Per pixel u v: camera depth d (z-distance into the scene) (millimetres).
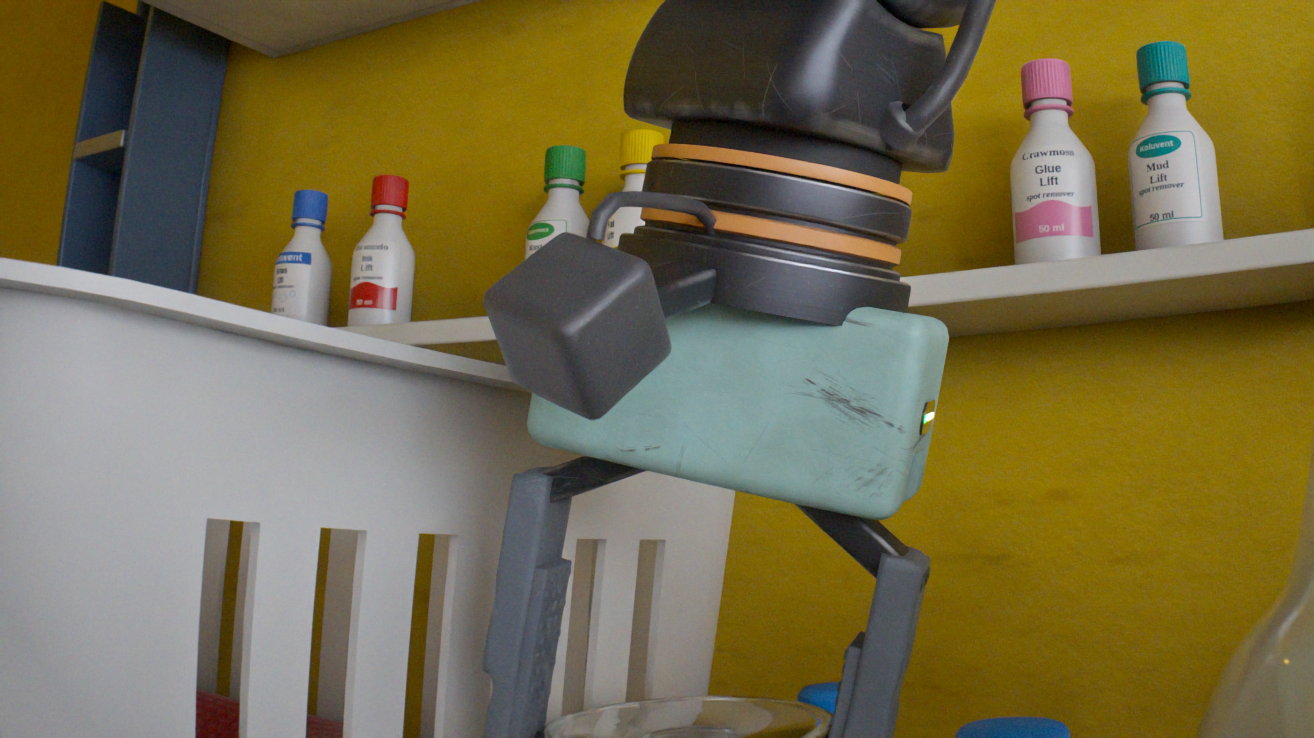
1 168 1177
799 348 266
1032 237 553
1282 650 182
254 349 263
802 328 266
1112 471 572
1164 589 543
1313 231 468
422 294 813
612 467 290
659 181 280
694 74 277
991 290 527
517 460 342
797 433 263
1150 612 542
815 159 271
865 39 268
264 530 259
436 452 313
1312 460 210
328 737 486
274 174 925
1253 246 479
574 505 364
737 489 266
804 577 630
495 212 802
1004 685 564
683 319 273
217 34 991
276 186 920
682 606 413
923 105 271
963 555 594
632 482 392
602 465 290
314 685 767
